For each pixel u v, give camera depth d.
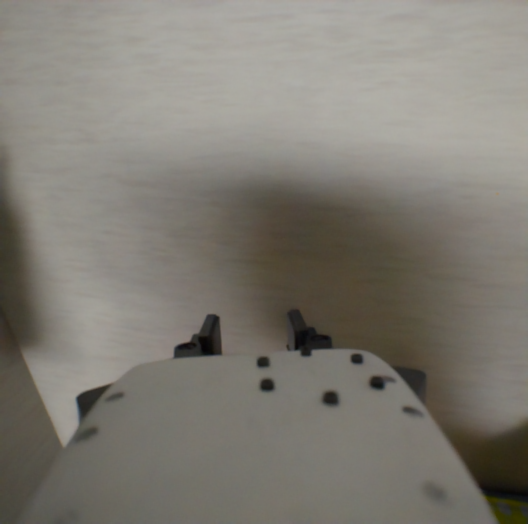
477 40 0.235
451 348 0.345
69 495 0.066
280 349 0.386
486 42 0.234
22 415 0.481
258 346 0.390
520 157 0.261
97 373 0.463
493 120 0.254
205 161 0.308
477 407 0.372
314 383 0.102
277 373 0.110
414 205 0.291
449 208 0.287
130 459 0.073
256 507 0.058
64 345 0.450
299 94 0.270
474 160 0.268
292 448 0.073
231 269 0.352
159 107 0.294
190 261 0.357
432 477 0.067
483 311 0.322
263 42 0.259
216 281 0.362
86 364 0.459
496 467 0.406
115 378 0.460
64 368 0.471
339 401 0.092
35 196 0.357
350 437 0.077
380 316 0.344
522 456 0.391
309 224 0.316
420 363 0.360
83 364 0.460
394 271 0.320
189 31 0.265
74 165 0.333
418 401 0.097
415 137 0.268
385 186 0.289
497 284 0.308
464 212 0.286
